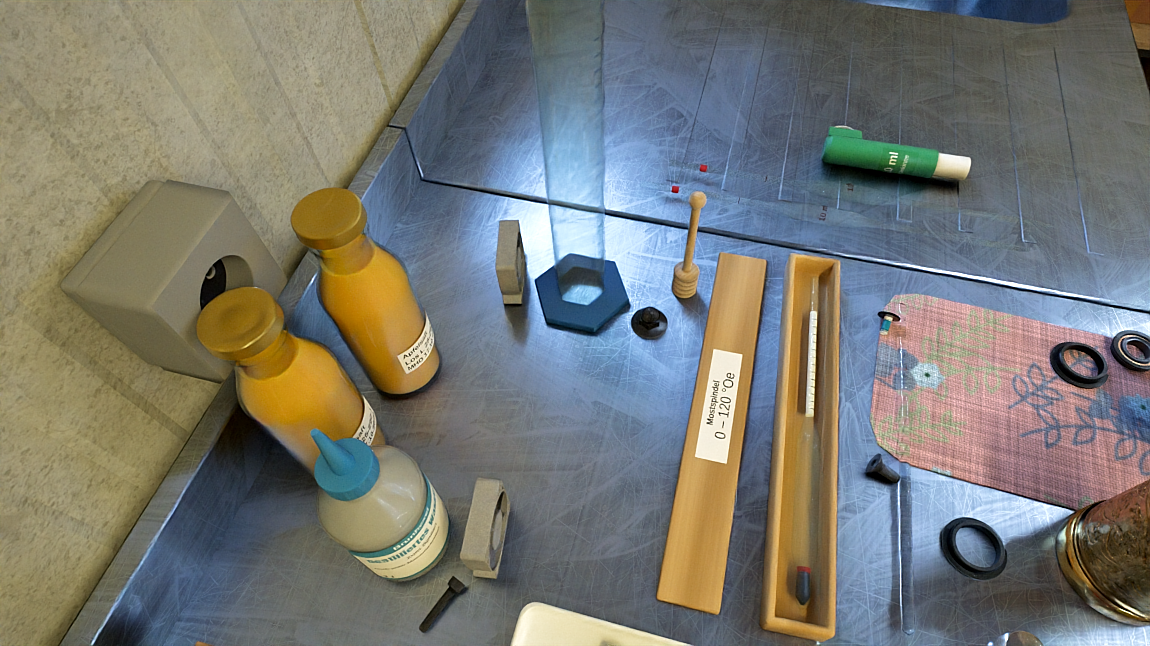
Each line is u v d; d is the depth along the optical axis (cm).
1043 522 44.0
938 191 60.1
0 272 30.3
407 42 60.7
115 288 31.3
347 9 51.0
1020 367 50.1
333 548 44.1
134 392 39.0
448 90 64.0
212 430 42.4
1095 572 39.8
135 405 39.1
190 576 42.3
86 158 33.2
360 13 53.2
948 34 72.5
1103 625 40.6
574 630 40.7
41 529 34.8
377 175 54.5
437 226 59.2
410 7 60.3
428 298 55.0
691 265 52.1
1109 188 59.9
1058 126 64.3
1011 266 55.4
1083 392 48.9
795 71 69.7
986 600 41.5
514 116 66.9
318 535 44.6
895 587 42.1
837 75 69.2
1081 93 66.8
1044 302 53.4
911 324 52.4
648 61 71.1
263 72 43.6
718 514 44.2
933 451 46.7
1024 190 59.8
